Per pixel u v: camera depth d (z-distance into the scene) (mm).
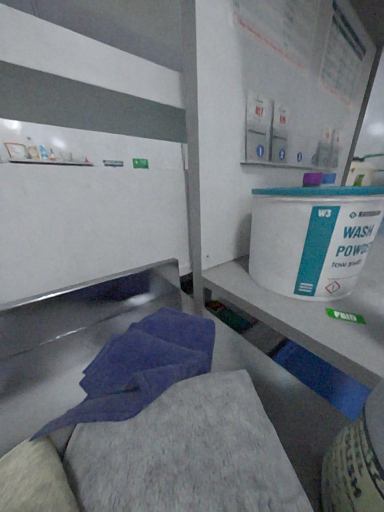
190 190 382
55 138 2276
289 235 303
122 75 303
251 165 451
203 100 327
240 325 1100
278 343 615
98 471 119
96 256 363
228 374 176
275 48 388
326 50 491
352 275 315
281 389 215
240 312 1244
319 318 289
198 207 376
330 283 312
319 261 298
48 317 281
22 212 280
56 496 100
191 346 269
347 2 484
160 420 144
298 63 442
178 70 2781
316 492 143
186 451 124
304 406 198
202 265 454
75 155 2345
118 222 369
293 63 432
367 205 257
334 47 508
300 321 284
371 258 515
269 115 437
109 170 332
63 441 175
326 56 499
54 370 245
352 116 706
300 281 322
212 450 121
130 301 359
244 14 325
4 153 2063
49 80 270
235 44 332
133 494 106
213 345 277
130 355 245
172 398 163
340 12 479
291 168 561
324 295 323
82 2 487
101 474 118
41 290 325
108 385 215
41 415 196
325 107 573
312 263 302
